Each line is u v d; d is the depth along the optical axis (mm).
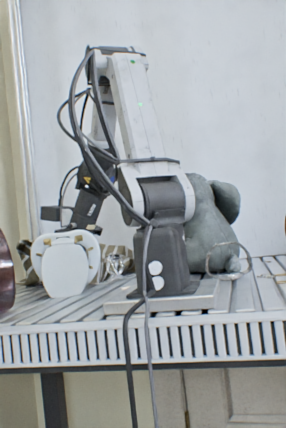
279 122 1052
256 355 436
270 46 1059
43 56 1223
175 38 1116
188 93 1103
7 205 1269
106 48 657
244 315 453
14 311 630
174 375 1166
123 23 1161
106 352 478
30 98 1229
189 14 1111
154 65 1141
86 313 553
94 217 882
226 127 1089
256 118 1075
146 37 1150
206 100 1099
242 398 1144
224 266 808
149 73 1149
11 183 1305
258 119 1073
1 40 1346
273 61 1056
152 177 589
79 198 872
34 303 688
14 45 1190
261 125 1071
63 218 913
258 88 1073
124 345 438
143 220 541
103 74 675
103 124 585
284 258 954
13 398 1183
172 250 520
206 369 1158
